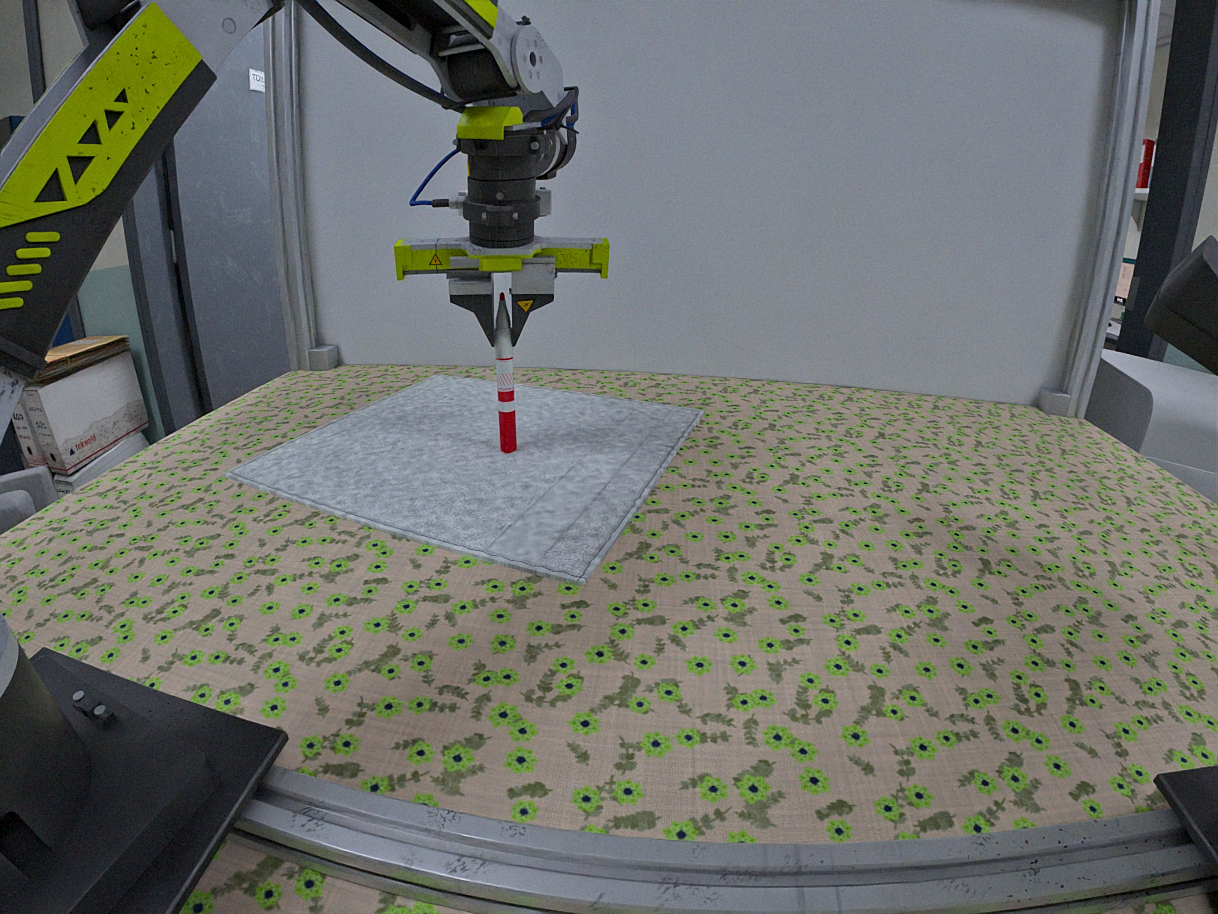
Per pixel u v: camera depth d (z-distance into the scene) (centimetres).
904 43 60.1
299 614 33.8
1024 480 53.1
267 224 179.1
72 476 121.9
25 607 30.7
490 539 42.3
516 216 42.0
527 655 31.7
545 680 30.0
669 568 39.9
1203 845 13.8
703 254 77.4
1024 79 58.7
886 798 22.1
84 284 135.3
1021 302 72.4
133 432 142.9
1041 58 56.8
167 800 15.8
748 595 36.9
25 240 11.8
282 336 198.6
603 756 25.4
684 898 16.2
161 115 14.8
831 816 21.6
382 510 45.9
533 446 58.5
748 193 72.8
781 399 75.6
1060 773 21.6
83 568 35.9
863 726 26.2
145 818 14.9
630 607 35.9
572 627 34.1
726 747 25.7
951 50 59.2
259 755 19.9
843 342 79.7
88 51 14.9
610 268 79.9
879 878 16.5
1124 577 36.1
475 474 52.4
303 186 79.0
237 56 143.1
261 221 175.5
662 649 32.3
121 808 15.0
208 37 15.6
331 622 33.4
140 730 18.4
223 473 51.7
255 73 153.5
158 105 14.5
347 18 66.9
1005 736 24.3
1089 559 38.8
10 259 11.5
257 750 20.1
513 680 29.9
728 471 54.5
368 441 59.5
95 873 12.6
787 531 44.4
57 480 119.9
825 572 39.1
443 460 55.2
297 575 37.7
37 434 115.7
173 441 60.5
